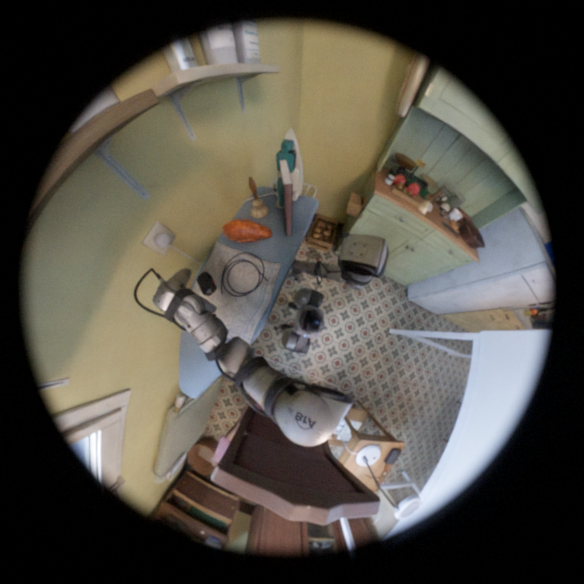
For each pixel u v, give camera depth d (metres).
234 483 0.138
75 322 0.106
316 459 0.328
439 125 0.240
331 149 0.691
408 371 1.030
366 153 0.613
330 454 0.377
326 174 0.905
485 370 0.243
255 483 0.148
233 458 0.208
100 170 0.083
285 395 0.146
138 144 0.115
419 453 0.678
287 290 1.302
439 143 0.311
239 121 0.277
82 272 0.113
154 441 0.328
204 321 0.208
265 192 0.525
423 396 0.922
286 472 0.219
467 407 0.245
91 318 0.140
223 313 0.384
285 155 0.315
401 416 0.885
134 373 0.262
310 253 1.409
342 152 0.680
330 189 1.032
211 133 0.235
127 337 0.237
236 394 1.030
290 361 1.122
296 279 1.303
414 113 0.266
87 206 0.090
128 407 0.226
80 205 0.078
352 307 1.245
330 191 1.052
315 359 1.123
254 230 0.404
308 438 0.098
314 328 0.429
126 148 0.101
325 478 0.213
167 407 0.435
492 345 0.251
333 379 1.064
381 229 0.772
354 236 0.191
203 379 0.327
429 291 0.923
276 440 0.413
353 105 0.376
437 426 0.763
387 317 1.206
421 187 0.512
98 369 0.151
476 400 0.221
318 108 0.456
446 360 1.011
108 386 0.171
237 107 0.233
